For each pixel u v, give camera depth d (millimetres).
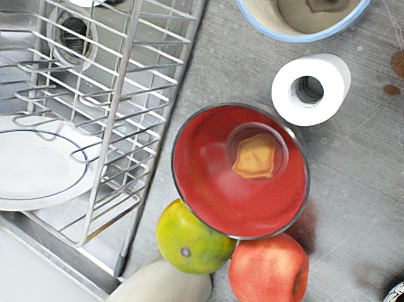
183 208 314
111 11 556
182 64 307
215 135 306
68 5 588
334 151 290
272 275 274
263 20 214
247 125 300
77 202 444
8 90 629
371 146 277
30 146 362
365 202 291
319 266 325
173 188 373
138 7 215
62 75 638
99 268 452
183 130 268
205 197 302
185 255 306
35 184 319
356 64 265
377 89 264
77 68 617
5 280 412
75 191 311
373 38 256
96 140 382
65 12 607
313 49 275
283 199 289
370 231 296
